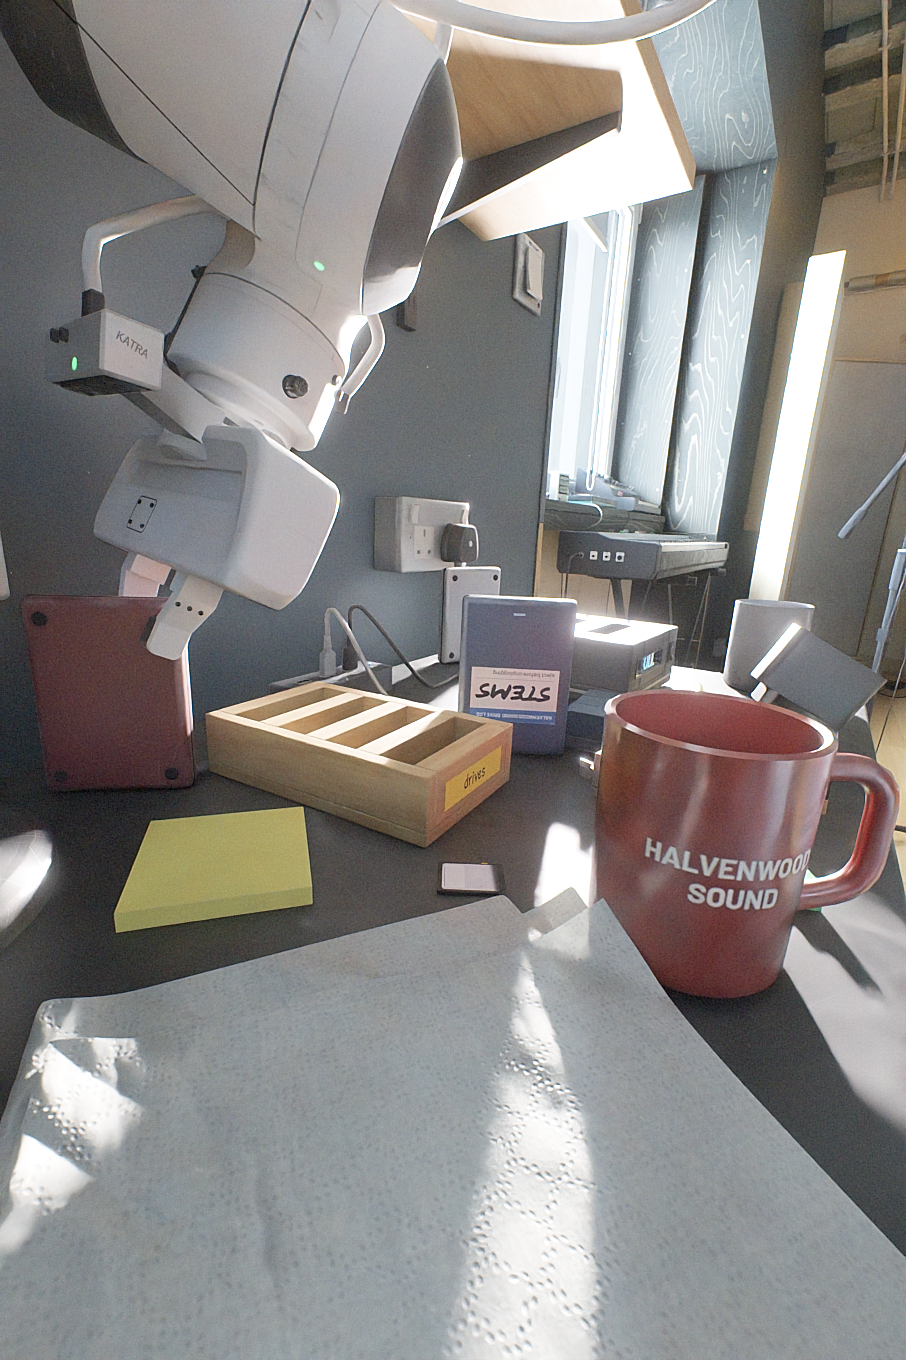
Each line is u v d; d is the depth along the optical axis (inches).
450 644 27.42
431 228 10.84
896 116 129.43
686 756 7.51
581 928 8.83
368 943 9.04
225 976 8.28
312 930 9.40
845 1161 6.30
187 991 8.00
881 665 67.01
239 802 13.51
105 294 16.28
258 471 10.23
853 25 106.81
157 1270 5.01
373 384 25.69
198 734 17.60
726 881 7.72
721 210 97.92
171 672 13.15
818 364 96.17
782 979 8.81
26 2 7.95
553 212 26.88
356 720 14.63
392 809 12.12
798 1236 5.46
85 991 8.05
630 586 117.17
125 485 14.49
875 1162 6.31
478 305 31.41
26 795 13.45
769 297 111.48
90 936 9.09
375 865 11.24
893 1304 5.05
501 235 29.15
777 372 124.70
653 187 24.70
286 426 13.01
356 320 13.18
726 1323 4.85
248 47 8.21
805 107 107.03
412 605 30.98
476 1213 5.51
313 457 23.51
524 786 14.98
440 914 9.80
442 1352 4.60
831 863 12.04
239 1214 5.43
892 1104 6.96
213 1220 5.38
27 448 15.34
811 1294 5.06
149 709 13.29
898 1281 5.22
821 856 12.29
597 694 19.10
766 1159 6.13
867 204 151.10
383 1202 5.56
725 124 86.08
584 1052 7.22
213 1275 5.00
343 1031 7.37
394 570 27.15
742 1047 7.61
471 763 13.12
